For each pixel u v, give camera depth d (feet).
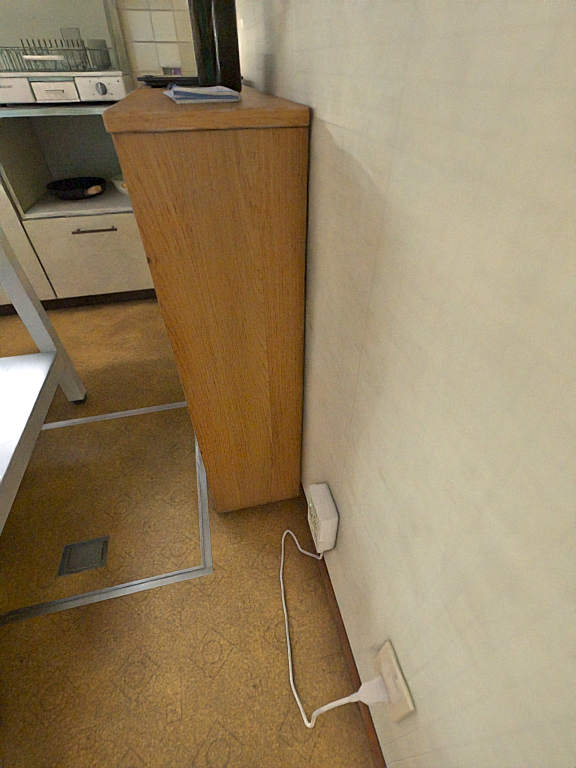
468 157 0.670
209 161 1.481
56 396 4.376
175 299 1.831
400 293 0.993
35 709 2.255
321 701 2.277
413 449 1.063
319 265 1.678
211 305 1.899
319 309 1.794
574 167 0.487
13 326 5.548
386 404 1.198
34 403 3.186
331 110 1.256
